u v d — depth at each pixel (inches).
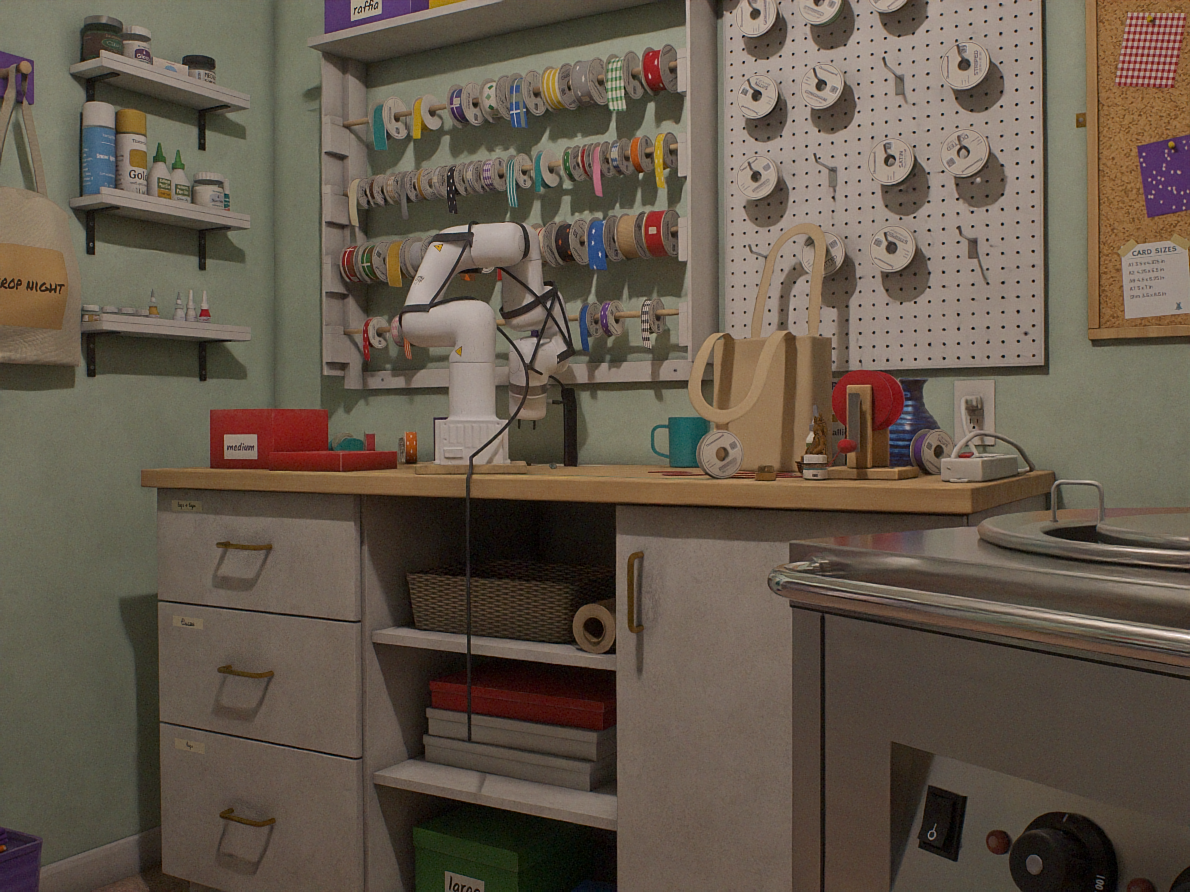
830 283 86.09
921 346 82.73
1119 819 25.68
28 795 93.01
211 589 87.91
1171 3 74.45
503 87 97.21
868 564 30.77
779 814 64.88
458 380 79.56
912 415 76.80
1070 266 78.19
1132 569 26.09
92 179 95.20
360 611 81.16
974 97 80.65
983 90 80.33
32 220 89.95
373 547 81.73
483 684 82.90
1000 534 31.02
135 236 101.85
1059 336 78.60
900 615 26.24
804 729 32.99
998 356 80.05
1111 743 24.92
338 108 107.29
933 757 30.19
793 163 87.45
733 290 90.05
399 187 102.13
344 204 106.94
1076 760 25.64
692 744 67.57
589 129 97.18
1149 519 33.94
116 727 100.15
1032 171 78.76
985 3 80.18
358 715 80.96
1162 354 75.38
